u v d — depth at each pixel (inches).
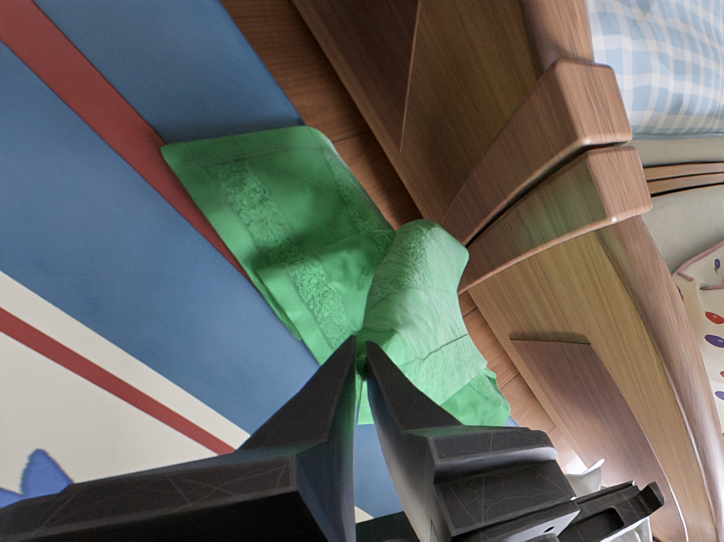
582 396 15.80
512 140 4.32
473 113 4.21
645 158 11.54
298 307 2.90
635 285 7.03
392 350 2.55
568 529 3.20
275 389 3.16
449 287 5.47
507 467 2.07
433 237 4.53
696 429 10.91
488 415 7.97
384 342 2.44
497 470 2.00
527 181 5.34
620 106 3.77
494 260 9.34
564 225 6.16
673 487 17.92
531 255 8.24
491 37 2.47
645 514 4.04
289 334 3.08
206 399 2.16
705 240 16.14
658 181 14.38
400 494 2.54
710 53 5.89
